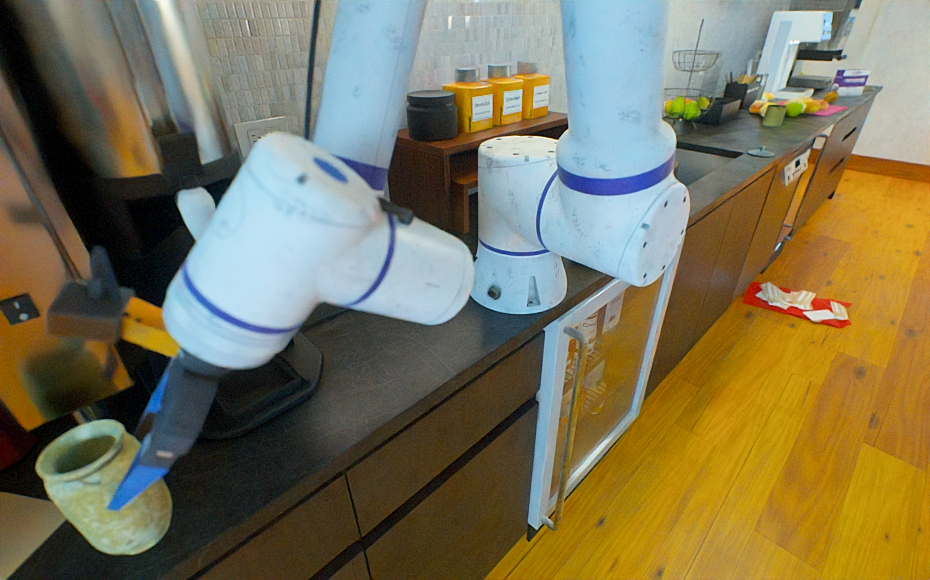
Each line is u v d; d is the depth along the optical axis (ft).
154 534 1.532
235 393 2.118
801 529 4.516
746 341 7.091
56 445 1.389
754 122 7.460
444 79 4.271
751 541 4.418
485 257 2.763
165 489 1.578
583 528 4.543
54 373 1.507
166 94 1.498
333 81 1.491
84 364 1.560
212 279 1.053
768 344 7.023
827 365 6.597
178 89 1.566
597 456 4.715
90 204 1.611
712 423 5.686
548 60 5.223
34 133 1.851
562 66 5.442
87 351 1.552
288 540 1.953
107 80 1.428
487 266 2.765
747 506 4.730
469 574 3.557
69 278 1.444
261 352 1.184
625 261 2.047
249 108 3.168
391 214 1.227
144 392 2.216
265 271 1.039
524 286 2.704
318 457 1.883
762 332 7.286
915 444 5.387
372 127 1.530
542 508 4.047
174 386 1.183
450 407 2.488
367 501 2.257
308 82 1.453
